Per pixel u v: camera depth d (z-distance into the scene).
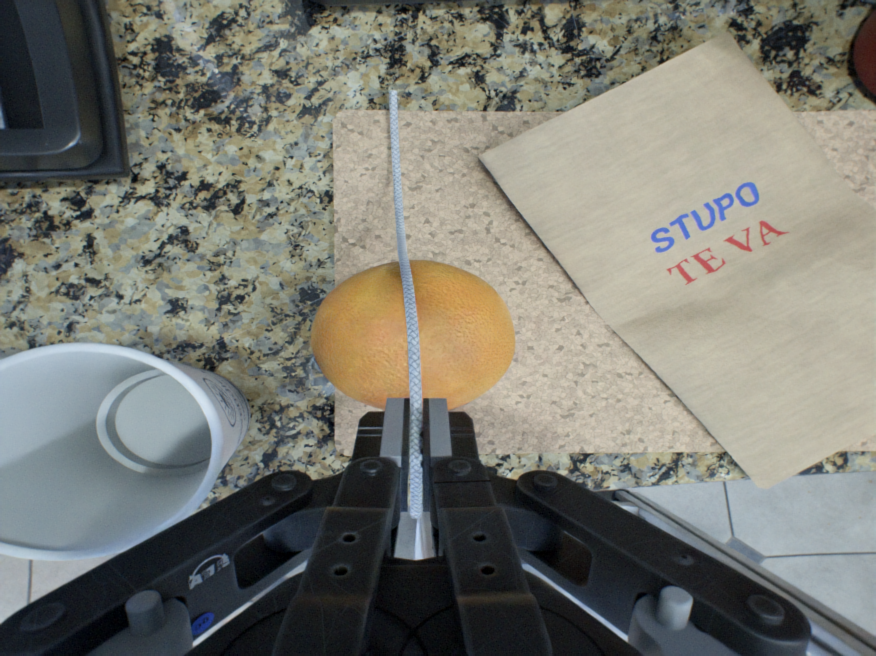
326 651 0.093
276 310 0.290
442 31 0.302
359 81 0.299
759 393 0.282
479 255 0.292
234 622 0.108
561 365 0.291
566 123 0.269
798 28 0.310
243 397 0.279
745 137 0.283
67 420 0.249
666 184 0.280
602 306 0.291
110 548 0.191
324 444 0.287
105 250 0.288
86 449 0.256
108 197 0.290
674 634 0.113
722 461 0.295
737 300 0.290
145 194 0.291
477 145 0.295
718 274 0.295
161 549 0.122
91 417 0.263
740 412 0.283
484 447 0.286
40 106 0.260
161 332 0.287
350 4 0.291
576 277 0.286
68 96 0.242
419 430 0.186
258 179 0.293
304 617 0.099
